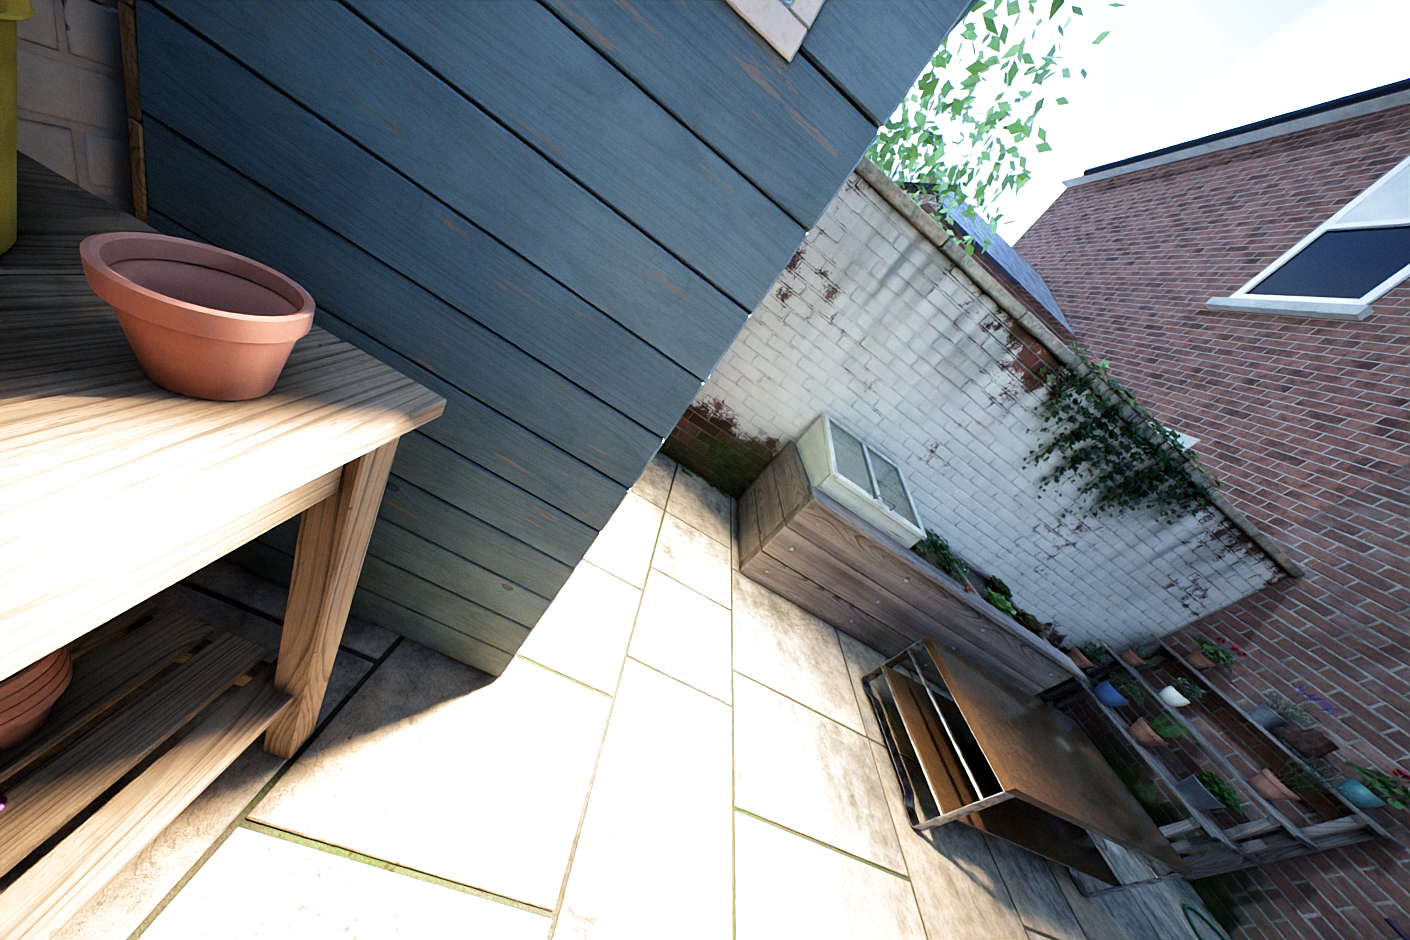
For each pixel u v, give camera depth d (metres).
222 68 0.459
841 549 1.947
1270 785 2.121
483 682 1.008
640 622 1.446
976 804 1.344
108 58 0.473
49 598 0.179
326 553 0.456
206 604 0.820
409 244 0.535
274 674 0.623
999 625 2.080
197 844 0.616
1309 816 2.211
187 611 0.797
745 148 0.459
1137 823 1.606
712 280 0.529
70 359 0.245
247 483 0.251
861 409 2.365
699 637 1.561
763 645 1.751
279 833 0.669
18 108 0.440
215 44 0.451
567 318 0.568
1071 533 2.678
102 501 0.205
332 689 0.836
